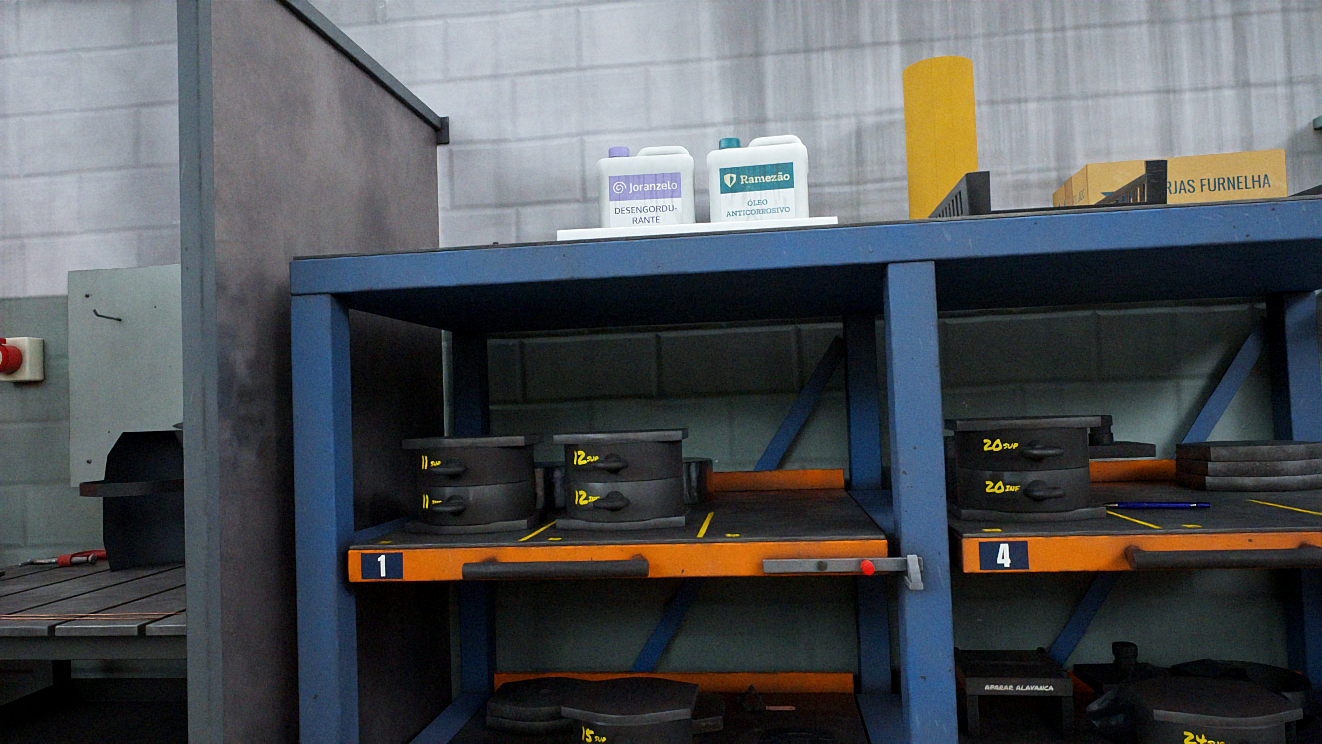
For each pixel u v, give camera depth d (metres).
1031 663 1.570
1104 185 1.514
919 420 1.132
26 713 1.788
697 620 1.873
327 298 1.231
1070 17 1.826
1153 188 1.145
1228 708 1.194
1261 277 1.444
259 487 1.232
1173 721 1.191
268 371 1.266
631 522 1.266
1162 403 1.779
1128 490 1.539
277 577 1.267
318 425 1.226
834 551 1.140
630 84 1.930
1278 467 1.442
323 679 1.213
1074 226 1.117
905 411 1.134
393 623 1.645
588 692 1.363
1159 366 1.782
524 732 1.574
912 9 1.862
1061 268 1.253
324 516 1.221
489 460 1.304
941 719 1.116
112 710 1.825
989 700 1.667
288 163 1.344
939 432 1.128
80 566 1.833
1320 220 1.084
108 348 2.019
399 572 1.207
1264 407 1.756
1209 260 1.229
